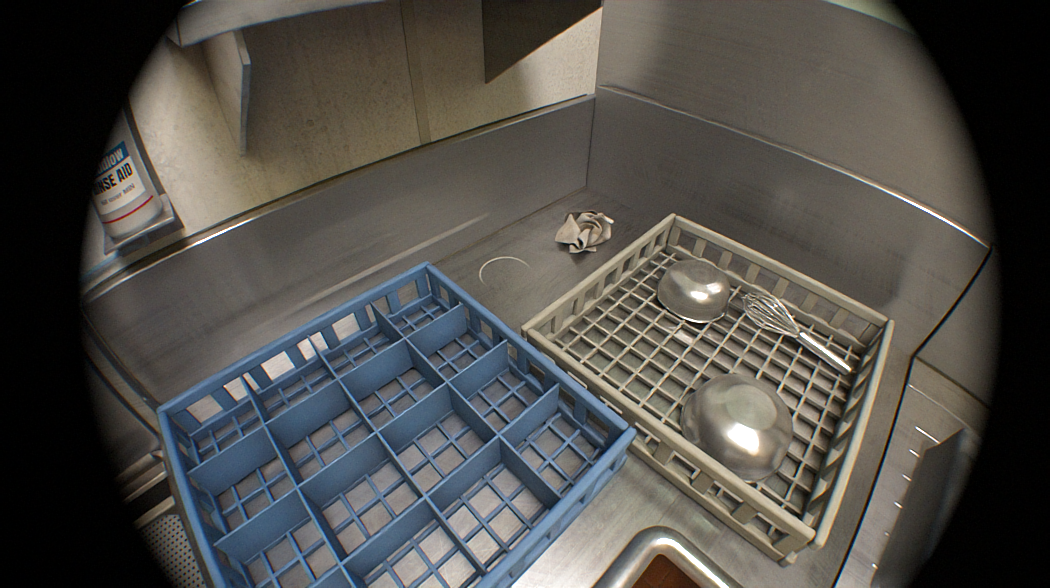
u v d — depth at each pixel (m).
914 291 0.696
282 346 0.622
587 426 0.609
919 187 0.638
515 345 0.640
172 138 0.475
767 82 0.751
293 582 0.459
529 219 1.066
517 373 0.688
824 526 0.432
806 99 0.714
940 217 0.608
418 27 0.648
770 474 0.566
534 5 0.624
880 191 0.668
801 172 0.759
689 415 0.612
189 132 0.489
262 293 0.661
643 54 0.908
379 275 0.829
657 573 1.211
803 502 0.549
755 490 0.467
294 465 0.546
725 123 0.842
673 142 0.933
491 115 0.861
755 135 0.802
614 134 1.040
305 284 0.715
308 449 0.592
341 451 0.594
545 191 1.080
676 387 0.695
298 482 0.491
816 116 0.716
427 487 0.561
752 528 0.501
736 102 0.815
